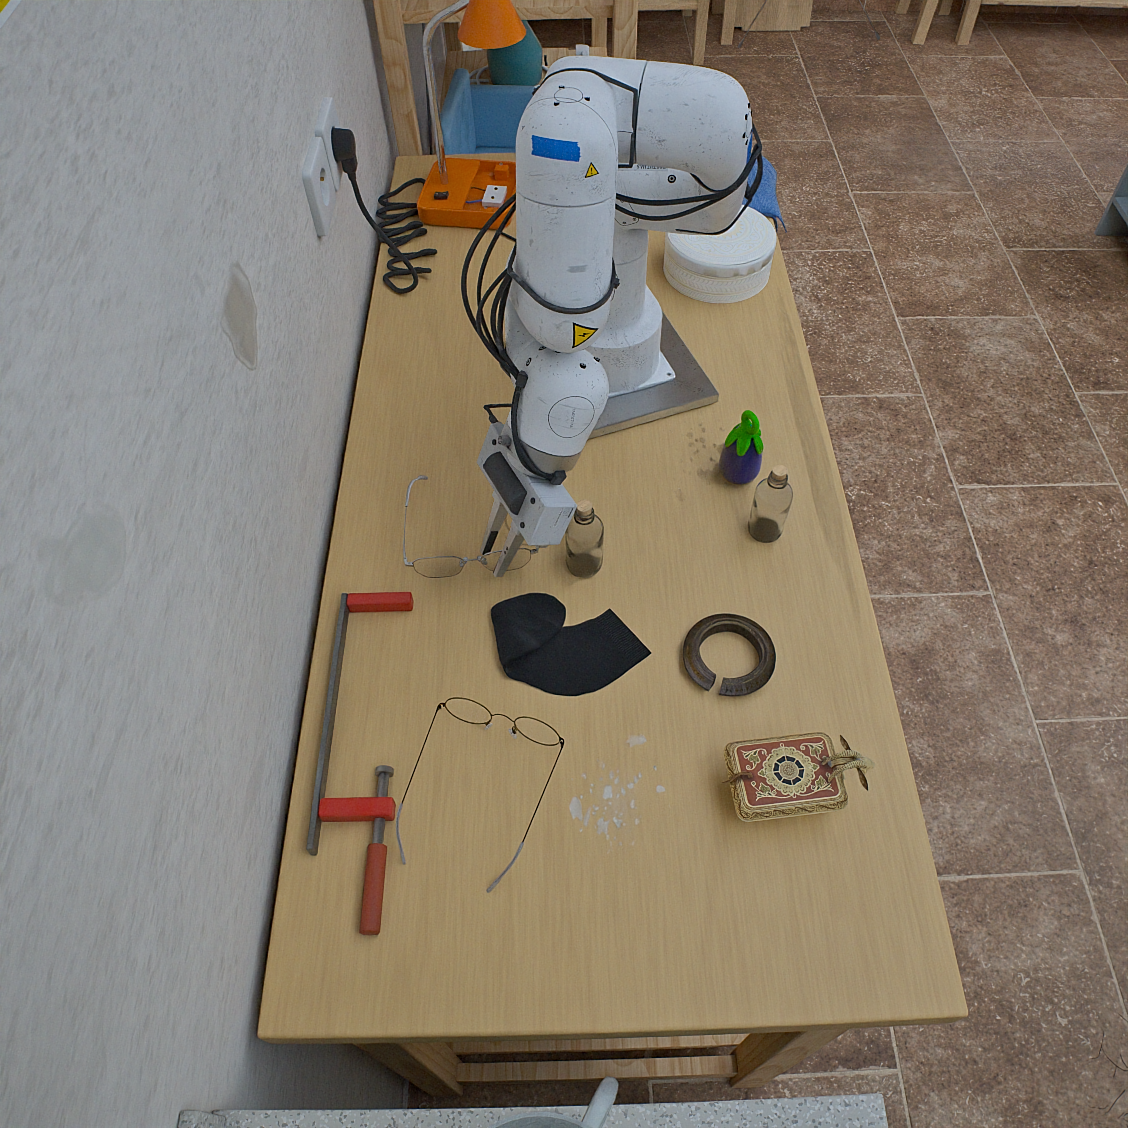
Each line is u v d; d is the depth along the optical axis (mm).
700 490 1047
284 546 894
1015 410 2306
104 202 545
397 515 1032
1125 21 3605
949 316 2519
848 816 824
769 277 1269
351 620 952
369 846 798
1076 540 2066
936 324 2499
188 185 673
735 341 1193
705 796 837
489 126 1812
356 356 1224
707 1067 1374
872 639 931
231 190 763
